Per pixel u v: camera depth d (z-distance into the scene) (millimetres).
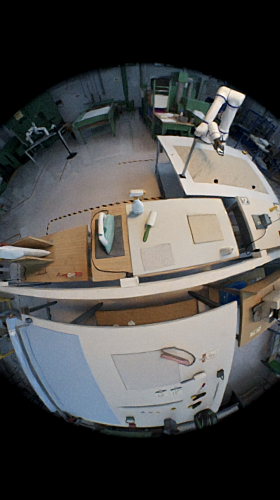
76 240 920
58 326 557
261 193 842
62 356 497
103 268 687
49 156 2280
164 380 458
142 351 526
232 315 548
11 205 1894
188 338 536
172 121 1165
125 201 1679
